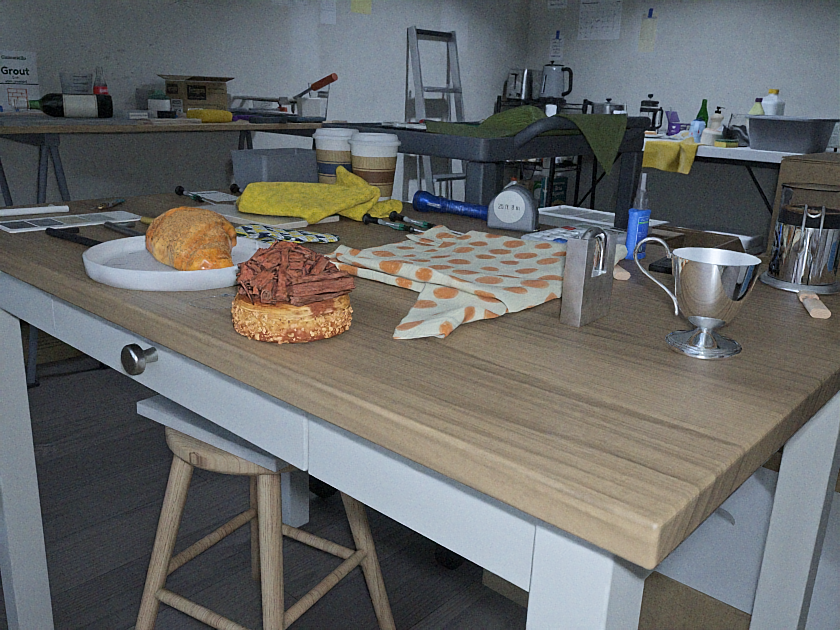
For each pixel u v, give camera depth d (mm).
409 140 1442
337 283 638
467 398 524
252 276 634
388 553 1622
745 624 1171
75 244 943
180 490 1183
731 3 4037
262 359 583
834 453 896
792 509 938
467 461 457
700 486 420
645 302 786
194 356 646
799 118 3253
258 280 623
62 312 930
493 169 1367
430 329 640
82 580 1495
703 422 501
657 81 4379
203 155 3325
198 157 3309
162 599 1213
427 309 721
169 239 795
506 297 729
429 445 476
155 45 3056
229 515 1738
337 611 1437
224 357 615
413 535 1690
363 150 1257
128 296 732
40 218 1089
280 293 611
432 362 590
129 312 709
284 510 1685
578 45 4664
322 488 1806
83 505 1754
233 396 707
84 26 2837
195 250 775
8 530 1208
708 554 1393
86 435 2093
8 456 1182
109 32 2910
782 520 949
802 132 3278
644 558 387
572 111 4773
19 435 1188
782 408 529
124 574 1518
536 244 970
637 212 967
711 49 4148
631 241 979
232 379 703
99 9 2864
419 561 1599
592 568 459
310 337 616
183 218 814
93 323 877
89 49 2868
